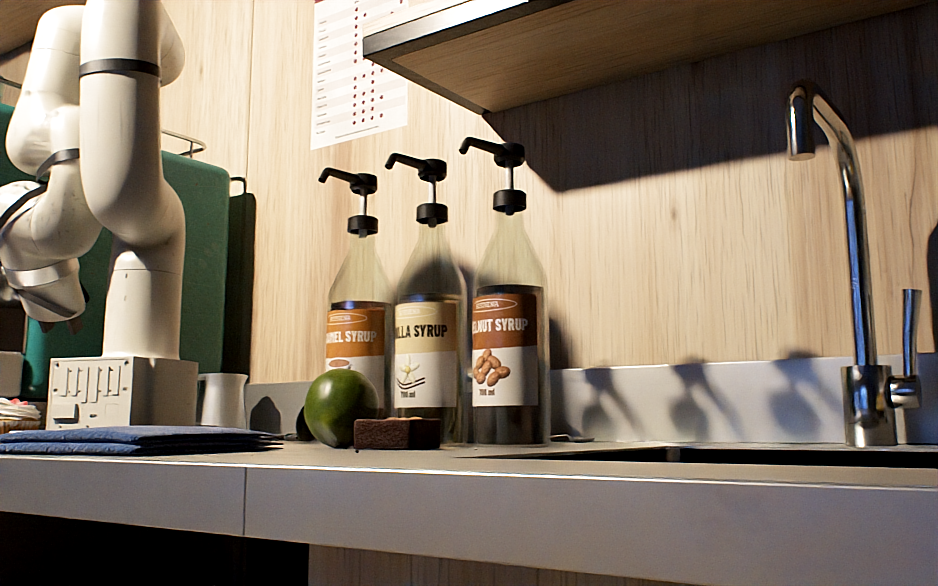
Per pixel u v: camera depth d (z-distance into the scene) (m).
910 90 0.921
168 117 1.706
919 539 0.293
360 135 1.386
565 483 0.373
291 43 1.518
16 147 0.973
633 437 1.036
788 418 0.936
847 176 0.855
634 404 1.041
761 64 1.020
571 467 0.430
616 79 1.119
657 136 1.086
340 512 0.445
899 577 0.295
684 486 0.342
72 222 0.946
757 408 0.956
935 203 0.894
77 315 1.032
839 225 0.946
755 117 1.016
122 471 0.558
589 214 1.128
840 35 0.971
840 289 0.937
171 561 1.370
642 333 1.064
